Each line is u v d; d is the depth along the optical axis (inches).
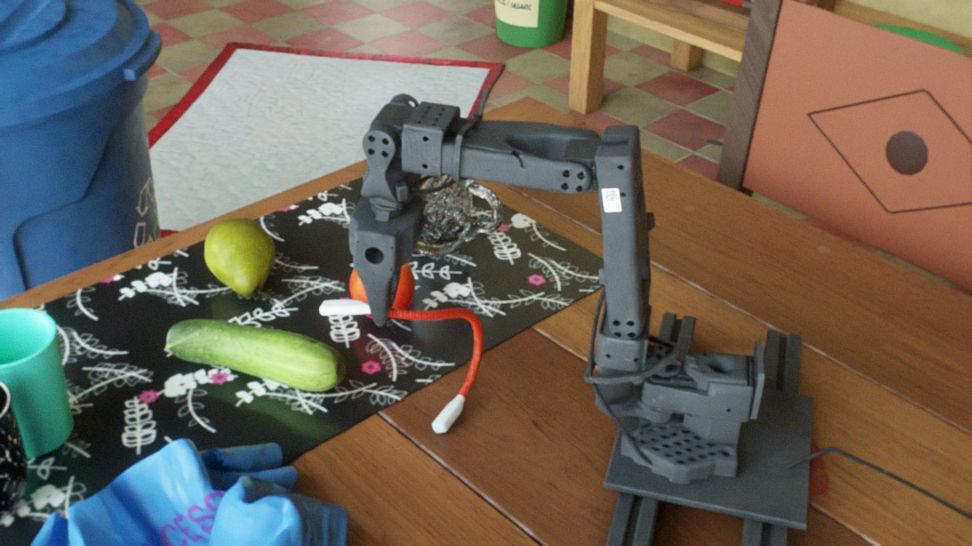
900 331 40.59
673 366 32.06
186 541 30.96
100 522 29.53
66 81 62.23
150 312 40.73
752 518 30.95
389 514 32.56
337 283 42.51
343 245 44.81
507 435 35.52
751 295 42.39
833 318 41.21
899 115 47.36
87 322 40.14
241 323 40.25
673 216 47.29
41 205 63.88
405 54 138.11
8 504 31.29
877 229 49.80
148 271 42.99
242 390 37.08
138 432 35.26
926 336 40.36
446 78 131.52
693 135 120.41
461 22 147.61
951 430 36.08
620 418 36.30
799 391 37.62
